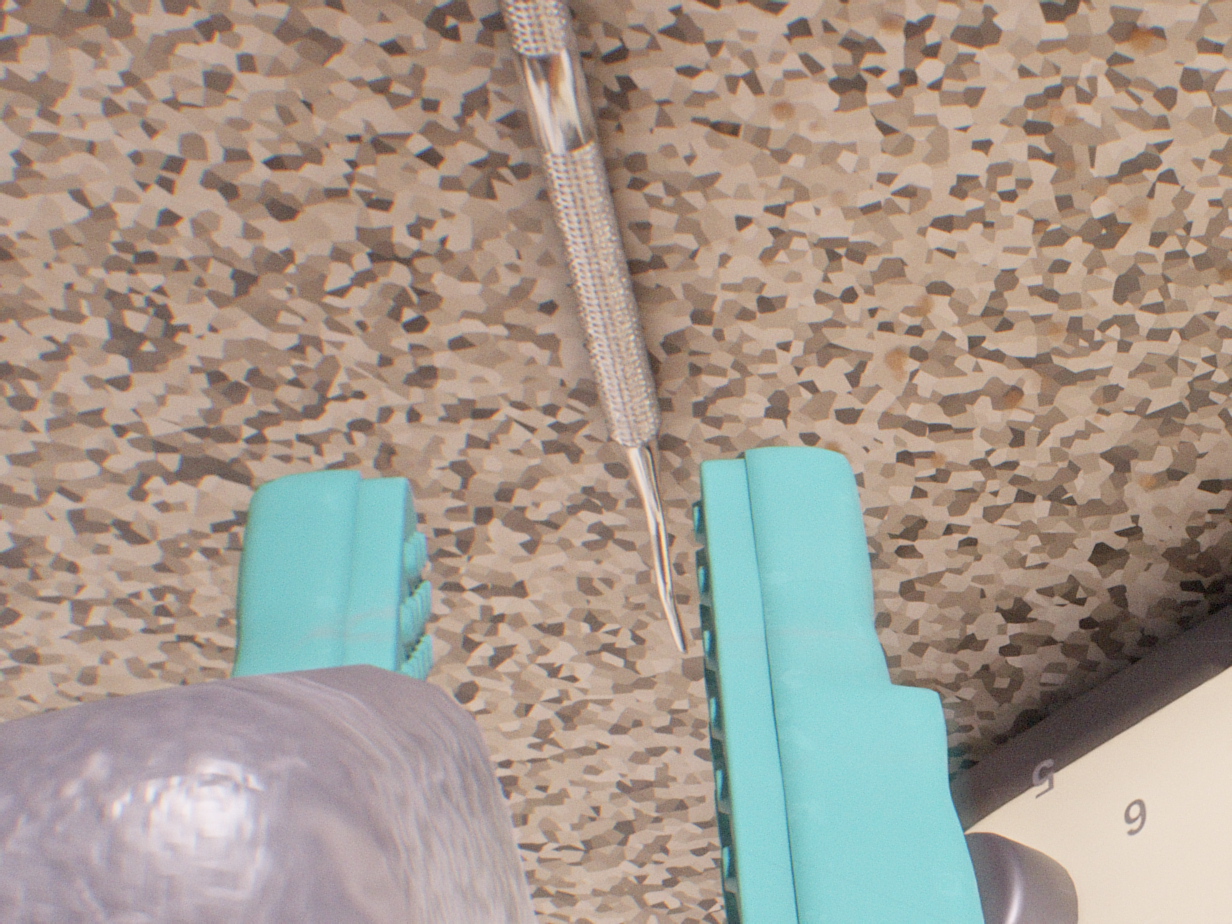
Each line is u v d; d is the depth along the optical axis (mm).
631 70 313
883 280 337
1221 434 360
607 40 310
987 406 354
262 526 222
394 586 216
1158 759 368
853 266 335
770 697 206
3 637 371
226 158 318
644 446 347
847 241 333
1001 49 314
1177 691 370
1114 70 317
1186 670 371
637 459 349
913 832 193
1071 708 384
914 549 371
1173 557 376
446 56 310
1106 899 363
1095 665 391
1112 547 374
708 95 316
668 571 361
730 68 313
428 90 313
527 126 317
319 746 51
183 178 319
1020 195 329
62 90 309
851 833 192
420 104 314
